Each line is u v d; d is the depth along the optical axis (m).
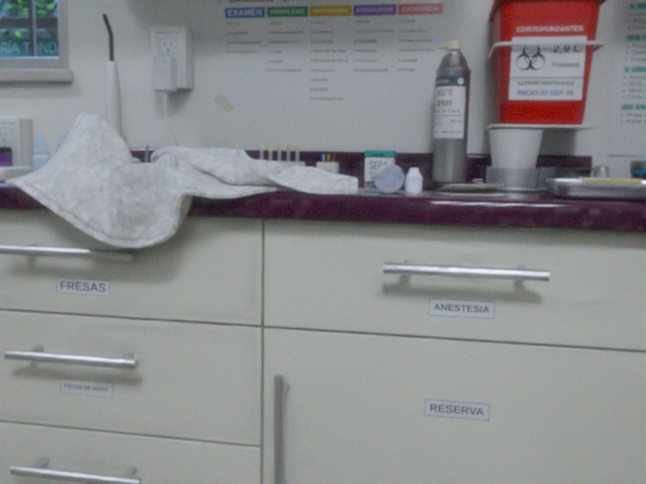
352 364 0.743
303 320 0.746
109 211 0.724
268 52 1.208
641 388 0.690
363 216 0.693
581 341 0.694
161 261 0.768
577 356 0.697
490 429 0.724
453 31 1.147
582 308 0.690
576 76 0.978
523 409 0.715
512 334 0.706
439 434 0.735
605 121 1.122
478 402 0.722
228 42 1.219
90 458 0.820
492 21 1.128
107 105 1.121
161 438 0.799
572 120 0.991
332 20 1.180
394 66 1.171
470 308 0.710
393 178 0.731
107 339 0.794
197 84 1.241
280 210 0.708
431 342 0.723
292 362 0.755
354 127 1.199
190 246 0.759
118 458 0.812
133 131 1.276
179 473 0.800
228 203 0.718
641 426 0.695
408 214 0.684
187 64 1.204
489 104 1.152
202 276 0.761
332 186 0.725
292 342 0.752
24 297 0.806
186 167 0.721
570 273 0.687
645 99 1.106
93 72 1.275
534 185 0.822
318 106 1.206
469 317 0.712
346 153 1.173
